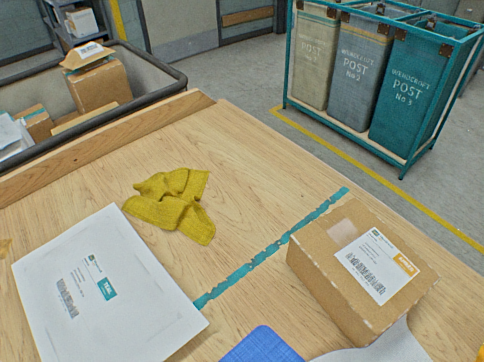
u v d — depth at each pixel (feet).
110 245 1.589
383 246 1.389
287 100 7.668
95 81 3.402
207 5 9.949
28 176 2.027
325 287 1.337
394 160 5.935
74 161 2.241
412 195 5.674
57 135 2.328
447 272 1.561
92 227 1.681
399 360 1.250
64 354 1.186
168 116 2.625
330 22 5.534
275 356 1.309
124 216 1.939
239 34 11.712
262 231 1.833
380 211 1.909
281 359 1.298
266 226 1.859
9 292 1.530
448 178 5.989
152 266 1.557
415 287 1.226
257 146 2.415
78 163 2.276
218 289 1.570
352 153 6.620
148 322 1.284
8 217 1.945
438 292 1.481
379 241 1.410
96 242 1.565
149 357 1.219
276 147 2.400
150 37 9.367
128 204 1.978
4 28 11.429
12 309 1.458
